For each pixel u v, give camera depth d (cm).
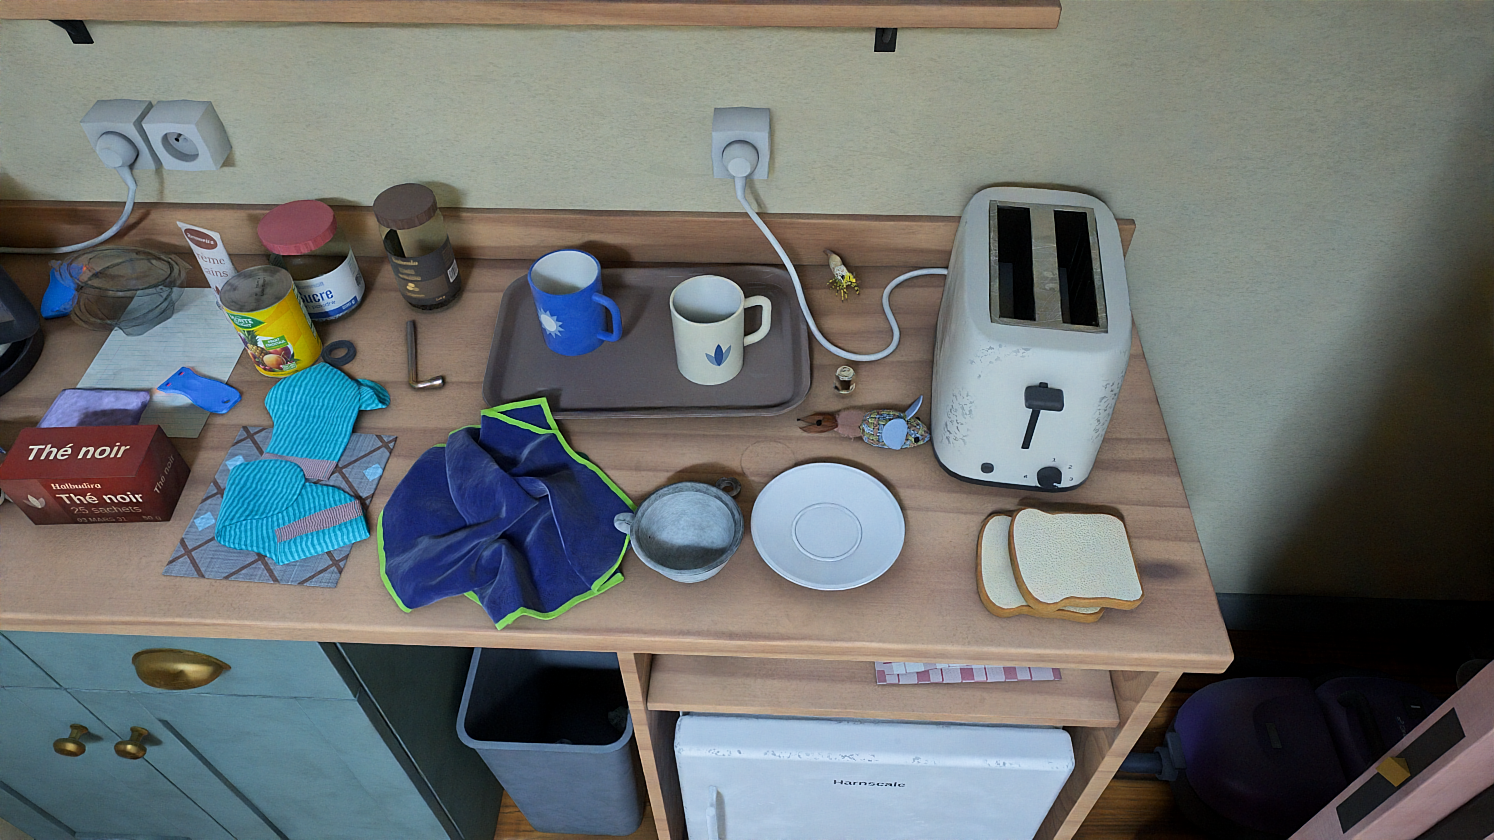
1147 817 166.0
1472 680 64.5
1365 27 101.6
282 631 95.0
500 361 114.3
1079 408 92.7
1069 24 102.8
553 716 178.6
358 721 114.6
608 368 114.7
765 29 104.7
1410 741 70.7
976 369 92.3
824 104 111.0
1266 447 150.7
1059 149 113.8
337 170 120.7
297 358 114.1
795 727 122.9
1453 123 109.1
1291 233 121.1
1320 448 150.3
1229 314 131.2
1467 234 120.0
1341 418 145.1
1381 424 145.7
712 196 121.0
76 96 114.7
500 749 133.8
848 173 117.6
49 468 97.2
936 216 121.2
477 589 95.4
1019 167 115.9
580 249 126.1
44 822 146.6
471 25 105.9
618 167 118.5
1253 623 185.8
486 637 94.0
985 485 102.6
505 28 106.0
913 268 125.7
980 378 92.6
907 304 121.4
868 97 110.1
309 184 122.4
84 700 113.8
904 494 103.0
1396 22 101.0
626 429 109.2
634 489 103.9
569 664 174.2
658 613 94.4
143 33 108.4
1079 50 104.8
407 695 125.0
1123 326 91.3
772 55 106.9
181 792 134.7
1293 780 149.3
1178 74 106.3
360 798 135.4
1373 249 122.3
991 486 102.6
